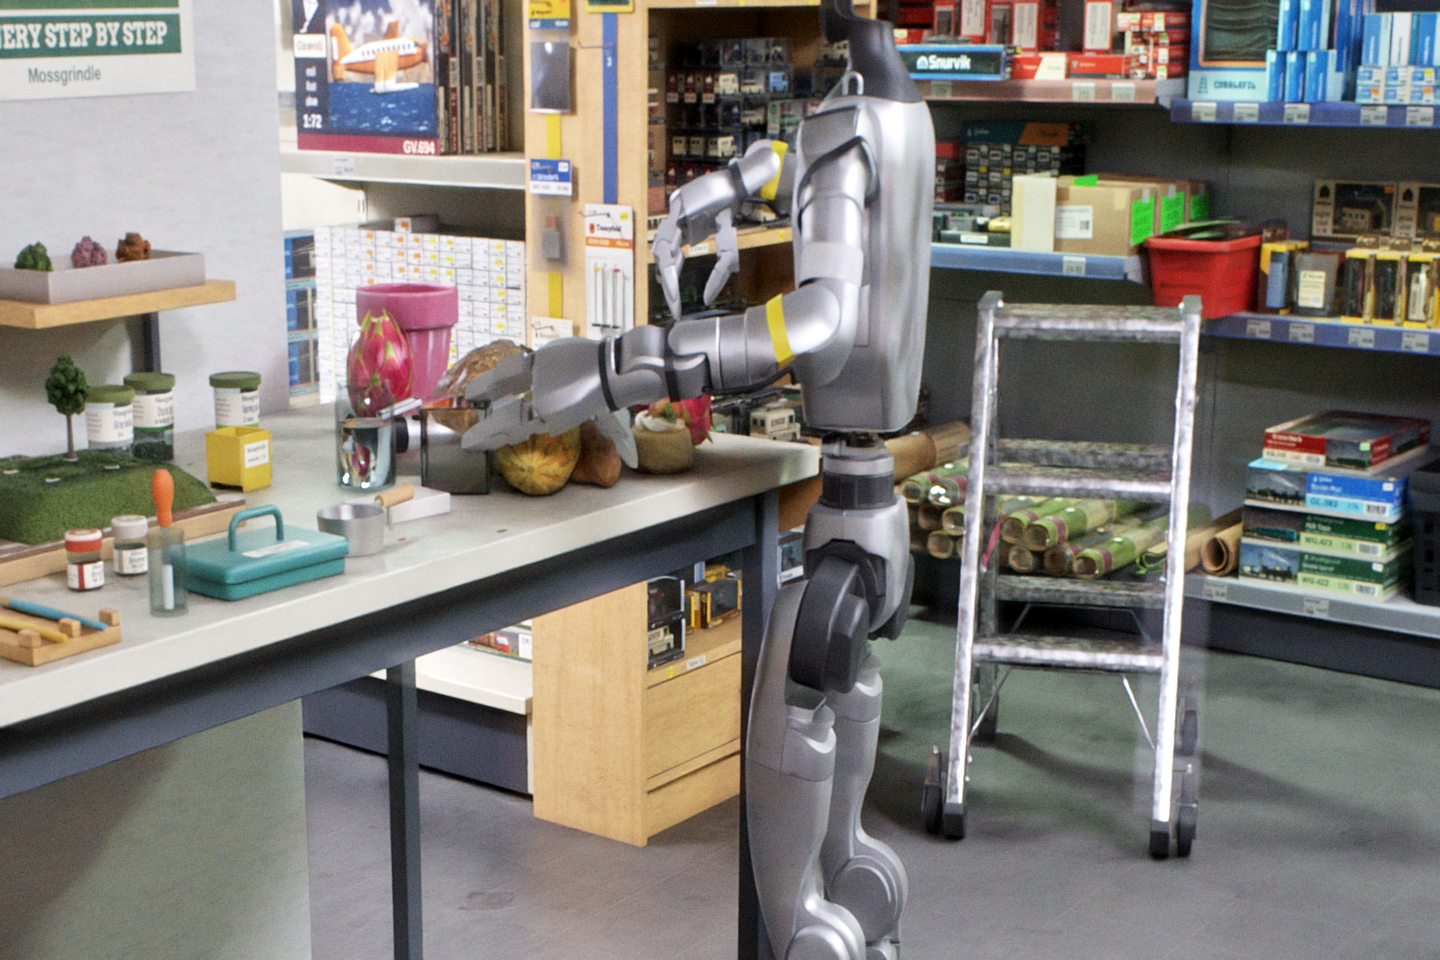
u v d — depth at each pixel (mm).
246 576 2029
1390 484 5095
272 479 2556
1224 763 4647
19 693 1804
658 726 4218
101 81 2683
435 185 4768
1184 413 4107
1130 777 4572
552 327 4119
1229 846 4194
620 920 3894
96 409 2548
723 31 4505
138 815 2905
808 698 2573
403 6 4424
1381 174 5512
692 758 4332
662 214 4023
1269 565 5326
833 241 2309
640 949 3774
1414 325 5171
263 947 3124
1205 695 5100
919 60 5768
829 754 2562
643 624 4128
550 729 4323
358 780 4618
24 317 2476
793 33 4558
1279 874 4057
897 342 2476
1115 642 4196
